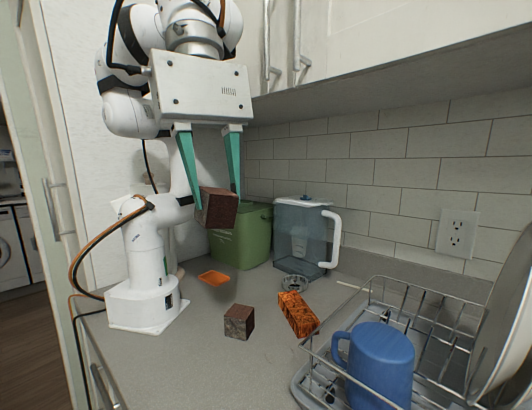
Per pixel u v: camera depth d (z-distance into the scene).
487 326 0.407
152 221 0.504
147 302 0.505
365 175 0.689
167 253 0.692
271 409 0.353
